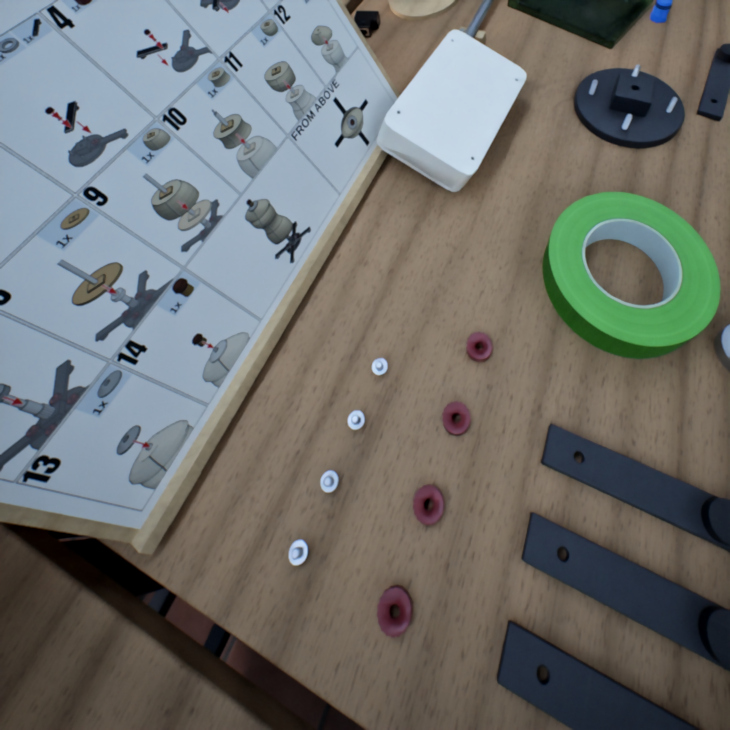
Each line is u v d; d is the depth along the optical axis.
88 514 0.273
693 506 0.297
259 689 0.279
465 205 0.462
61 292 0.264
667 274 0.392
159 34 0.312
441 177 0.455
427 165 0.451
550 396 0.348
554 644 0.266
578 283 0.366
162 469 0.309
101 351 0.280
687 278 0.365
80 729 0.253
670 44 0.610
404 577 0.287
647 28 0.635
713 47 0.602
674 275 0.378
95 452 0.277
